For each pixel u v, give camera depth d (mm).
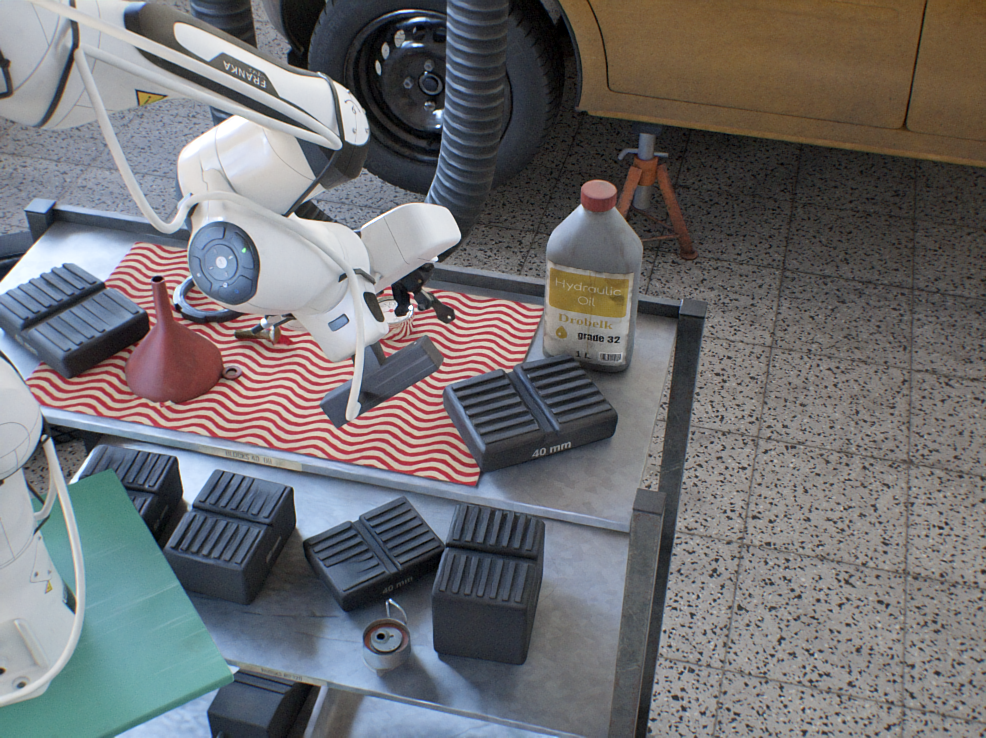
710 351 2969
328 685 1692
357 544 1808
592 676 1694
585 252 1456
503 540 1707
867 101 2769
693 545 2533
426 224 1294
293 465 1447
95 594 1398
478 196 1864
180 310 1633
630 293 1481
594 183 1443
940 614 2410
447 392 1477
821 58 2730
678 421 1713
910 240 3300
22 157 3568
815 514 2596
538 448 1429
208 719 2000
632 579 1427
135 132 3669
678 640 2363
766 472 2682
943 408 2831
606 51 2834
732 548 2528
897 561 2505
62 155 3576
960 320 3060
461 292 1672
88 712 1288
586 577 1818
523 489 1413
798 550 2525
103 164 3543
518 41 2879
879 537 2551
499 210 3388
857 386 2883
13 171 3515
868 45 2682
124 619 1374
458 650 1702
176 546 1755
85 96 1013
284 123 1090
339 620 1760
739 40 2747
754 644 2357
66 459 2698
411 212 1292
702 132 3687
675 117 2935
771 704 2261
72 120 1032
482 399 1457
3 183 3471
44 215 1762
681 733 2217
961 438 2761
